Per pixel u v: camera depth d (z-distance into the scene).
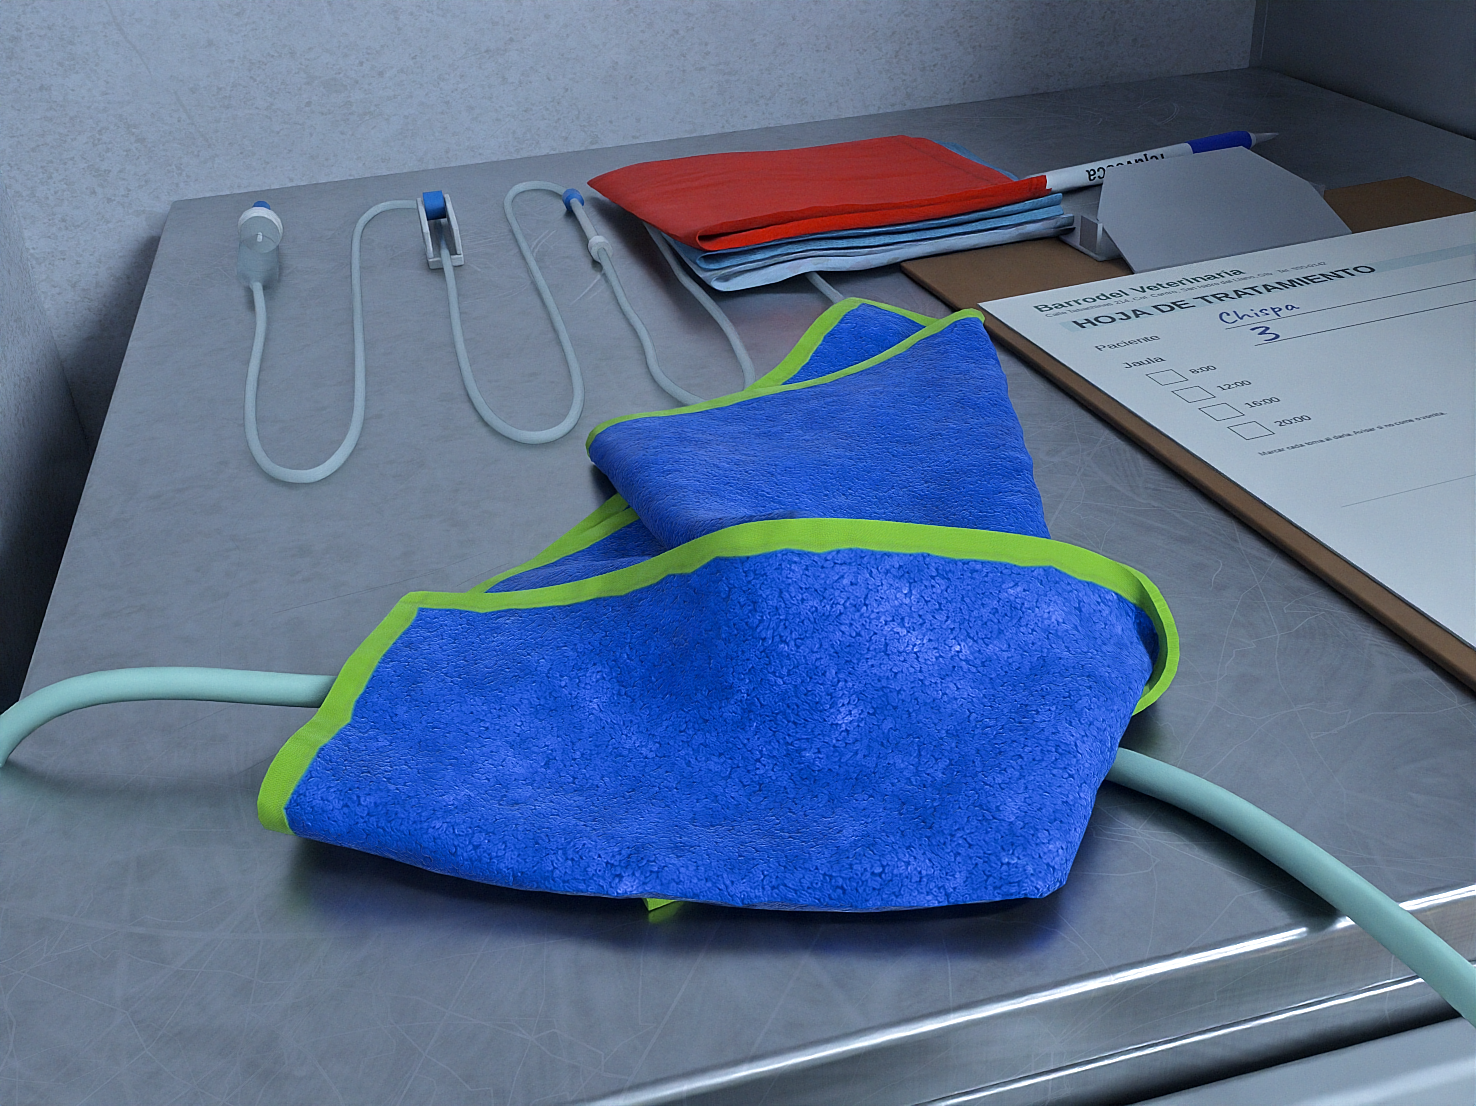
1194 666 0.317
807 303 0.523
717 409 0.430
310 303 0.555
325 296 0.561
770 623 0.285
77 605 0.368
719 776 0.279
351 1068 0.235
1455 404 0.412
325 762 0.276
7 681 0.567
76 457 0.736
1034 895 0.251
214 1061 0.238
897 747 0.274
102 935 0.265
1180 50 0.810
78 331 0.735
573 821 0.269
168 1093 0.233
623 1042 0.236
